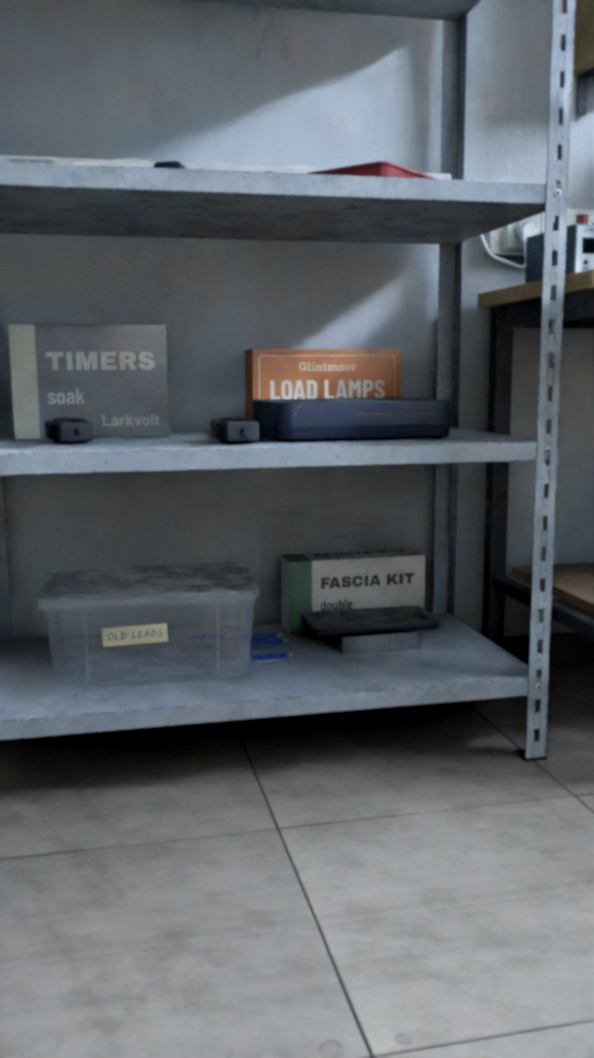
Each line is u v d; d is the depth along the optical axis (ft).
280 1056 2.831
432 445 4.592
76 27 5.341
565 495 6.476
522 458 4.706
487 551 6.179
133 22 5.401
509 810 4.420
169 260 5.657
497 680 4.883
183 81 5.511
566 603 6.614
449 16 5.597
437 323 6.081
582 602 5.265
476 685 4.856
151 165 5.068
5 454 4.168
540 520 4.771
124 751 5.148
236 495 5.979
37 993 3.129
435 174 5.411
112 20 5.376
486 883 3.787
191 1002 3.078
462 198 4.425
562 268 4.578
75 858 4.006
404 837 4.169
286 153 5.704
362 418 4.805
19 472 4.192
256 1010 3.037
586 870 3.881
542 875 3.844
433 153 5.897
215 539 5.996
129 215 4.753
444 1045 2.882
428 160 5.897
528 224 5.860
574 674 6.417
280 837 4.189
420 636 5.714
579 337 6.309
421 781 4.744
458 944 3.383
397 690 4.764
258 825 4.288
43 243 5.489
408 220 4.961
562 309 4.613
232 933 3.458
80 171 4.045
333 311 5.922
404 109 5.814
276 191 4.236
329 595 5.791
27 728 4.387
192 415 5.837
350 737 5.327
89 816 4.387
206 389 5.830
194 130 5.568
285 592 5.846
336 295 5.910
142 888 3.767
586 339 6.323
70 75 5.375
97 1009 3.047
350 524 6.174
